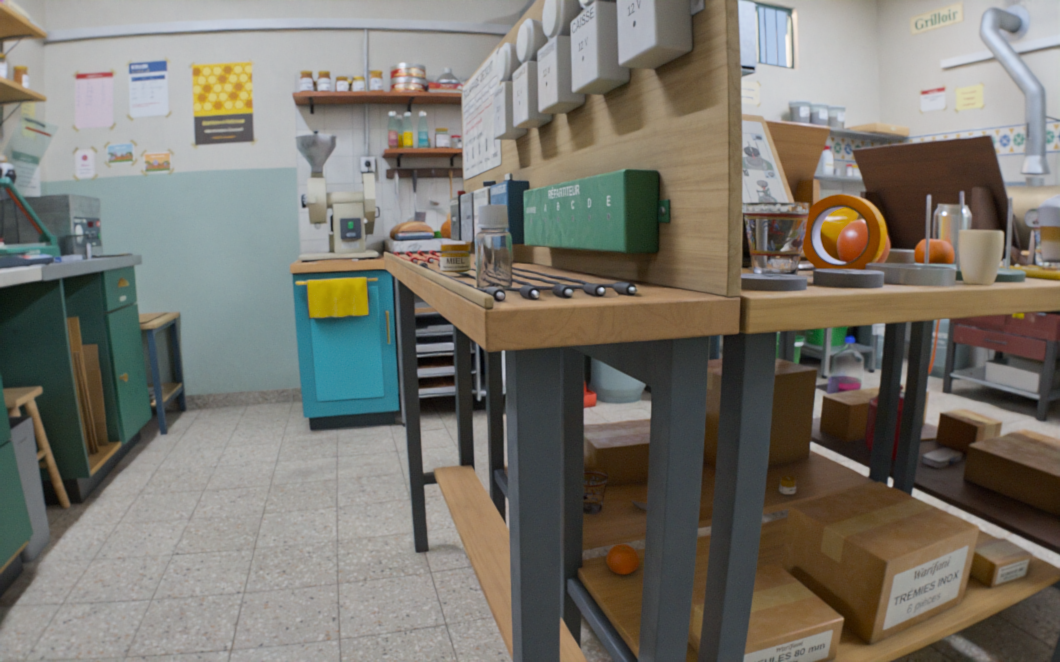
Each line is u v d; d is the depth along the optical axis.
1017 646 1.146
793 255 0.688
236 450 2.603
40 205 2.147
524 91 0.949
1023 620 1.232
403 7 3.196
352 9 3.123
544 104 0.862
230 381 3.280
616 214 0.662
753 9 3.117
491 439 1.757
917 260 0.929
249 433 2.838
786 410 1.662
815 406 3.115
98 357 2.260
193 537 1.805
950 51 3.510
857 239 0.844
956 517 0.976
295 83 3.108
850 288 0.628
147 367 3.138
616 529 1.356
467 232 1.452
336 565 1.681
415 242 2.778
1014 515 1.260
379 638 1.357
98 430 2.264
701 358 0.574
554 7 0.804
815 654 0.853
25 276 1.527
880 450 1.512
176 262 3.097
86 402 2.139
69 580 1.496
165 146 2.980
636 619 1.020
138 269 3.044
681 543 0.605
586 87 0.723
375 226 3.358
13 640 1.207
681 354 0.567
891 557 0.872
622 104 0.718
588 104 0.816
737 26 0.508
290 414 3.153
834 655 0.865
